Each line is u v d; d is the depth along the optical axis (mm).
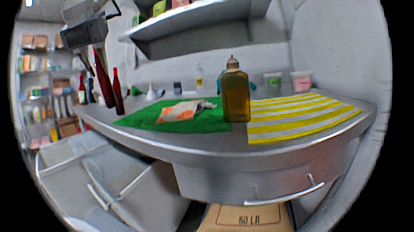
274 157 128
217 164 156
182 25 812
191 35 913
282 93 431
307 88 360
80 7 109
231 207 311
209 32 865
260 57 755
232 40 813
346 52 169
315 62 389
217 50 853
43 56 748
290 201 370
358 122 59
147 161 601
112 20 1324
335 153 94
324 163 104
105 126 266
